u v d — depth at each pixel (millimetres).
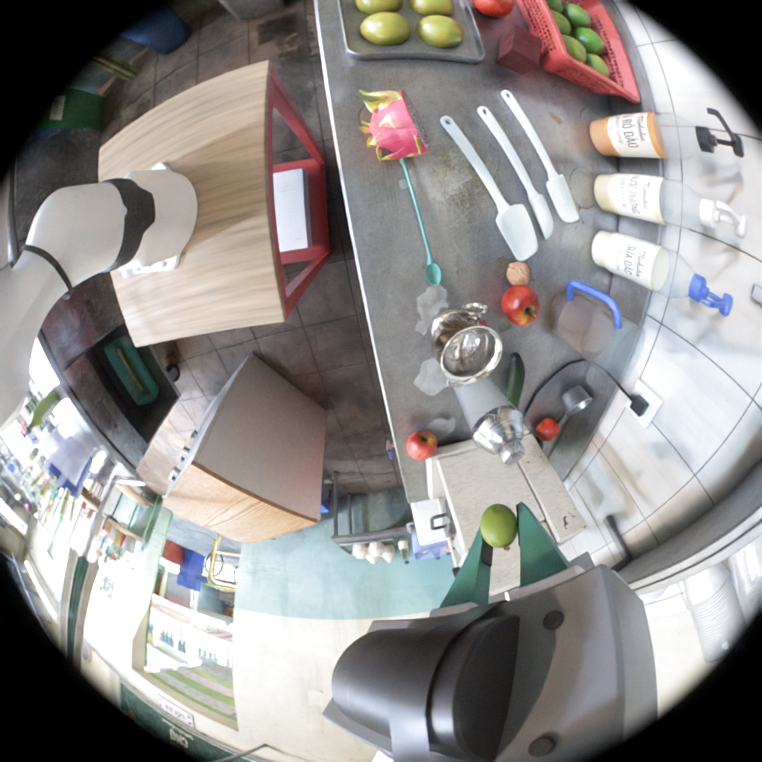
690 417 230
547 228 313
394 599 1418
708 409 186
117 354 860
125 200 107
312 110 631
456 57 139
